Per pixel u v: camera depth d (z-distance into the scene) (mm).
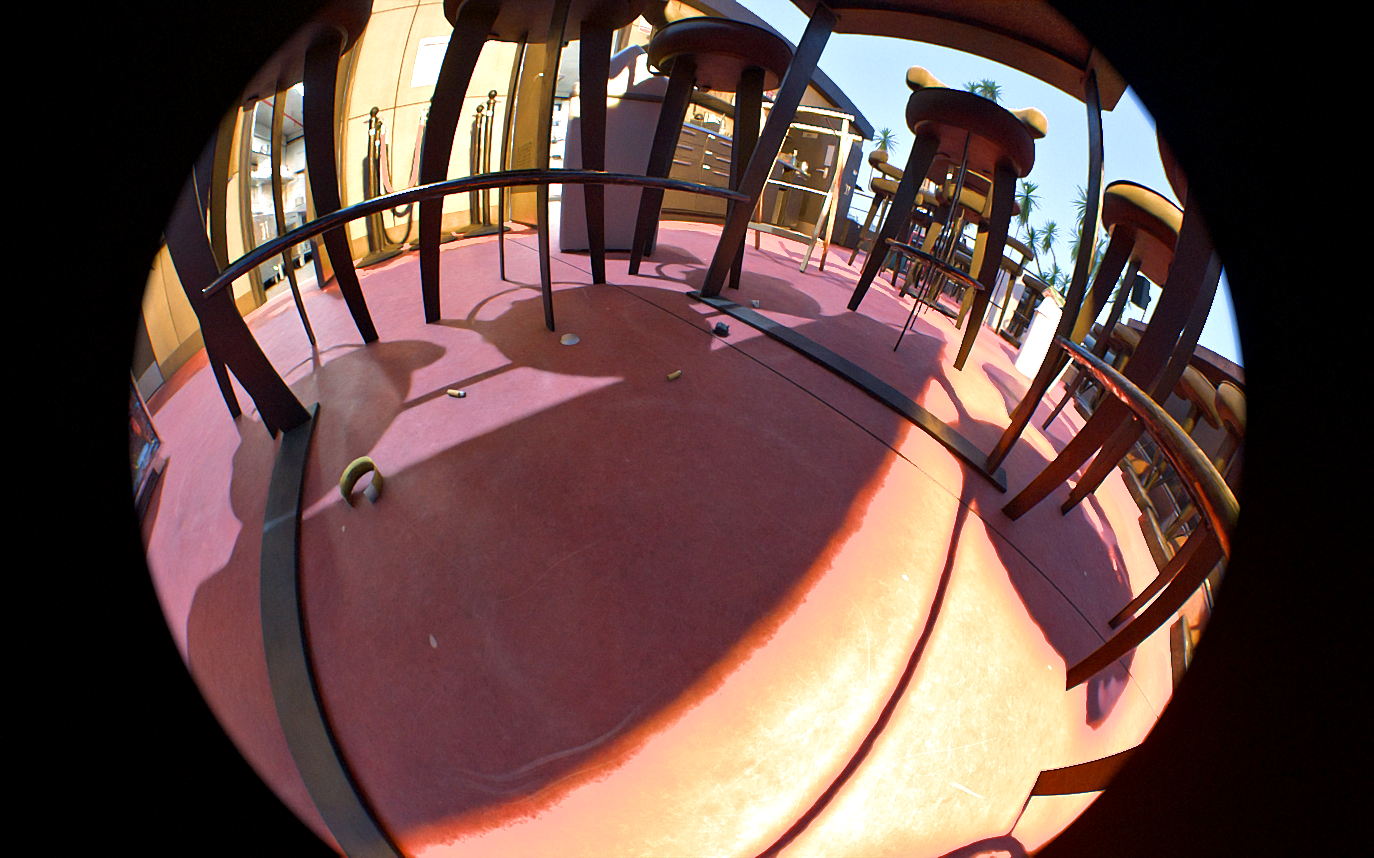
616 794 96
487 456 284
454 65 190
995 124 249
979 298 620
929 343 895
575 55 2185
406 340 437
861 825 65
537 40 284
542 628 178
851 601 221
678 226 2104
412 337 447
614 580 218
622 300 655
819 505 301
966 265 2861
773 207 3055
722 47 376
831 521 287
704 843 69
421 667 124
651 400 394
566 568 218
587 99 399
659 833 75
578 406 365
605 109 437
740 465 330
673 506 279
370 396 313
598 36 288
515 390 371
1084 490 274
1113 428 148
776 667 178
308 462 204
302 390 284
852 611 214
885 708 144
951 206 464
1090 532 280
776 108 461
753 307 743
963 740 100
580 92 379
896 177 1632
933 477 357
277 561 104
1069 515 319
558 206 3623
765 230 1334
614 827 75
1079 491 290
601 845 61
